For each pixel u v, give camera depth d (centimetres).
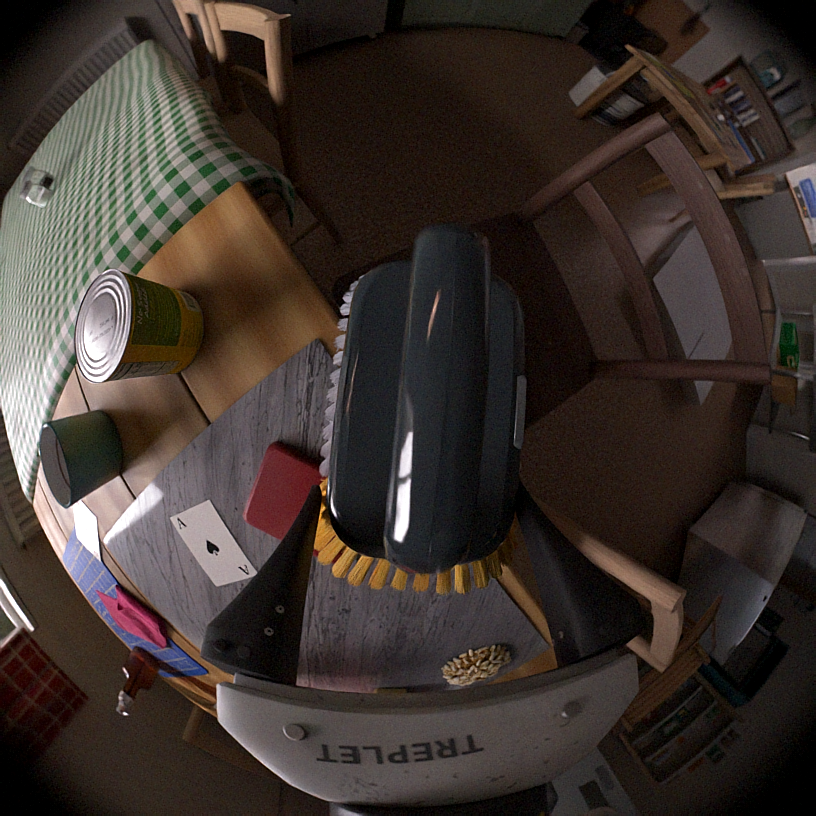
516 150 91.6
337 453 12.1
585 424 108.5
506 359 12.5
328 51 72.6
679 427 115.5
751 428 125.3
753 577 50.8
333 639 28.4
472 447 8.3
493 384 12.4
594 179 95.7
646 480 116.5
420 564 8.2
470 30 72.6
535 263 54.1
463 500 8.2
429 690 31.3
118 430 23.3
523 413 12.2
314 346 24.4
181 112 17.3
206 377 23.9
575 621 7.0
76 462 15.6
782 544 41.9
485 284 8.5
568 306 55.8
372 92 82.2
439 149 89.6
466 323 8.3
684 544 130.1
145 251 21.1
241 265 23.0
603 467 112.2
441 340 8.2
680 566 133.6
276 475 24.2
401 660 29.7
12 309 15.0
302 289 23.8
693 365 32.9
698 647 46.5
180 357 21.1
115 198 18.6
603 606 6.9
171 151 18.1
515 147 91.4
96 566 24.3
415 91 83.6
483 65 81.5
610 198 97.5
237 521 25.6
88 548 23.7
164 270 22.0
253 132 44.0
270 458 23.9
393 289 12.8
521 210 49.8
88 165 14.6
